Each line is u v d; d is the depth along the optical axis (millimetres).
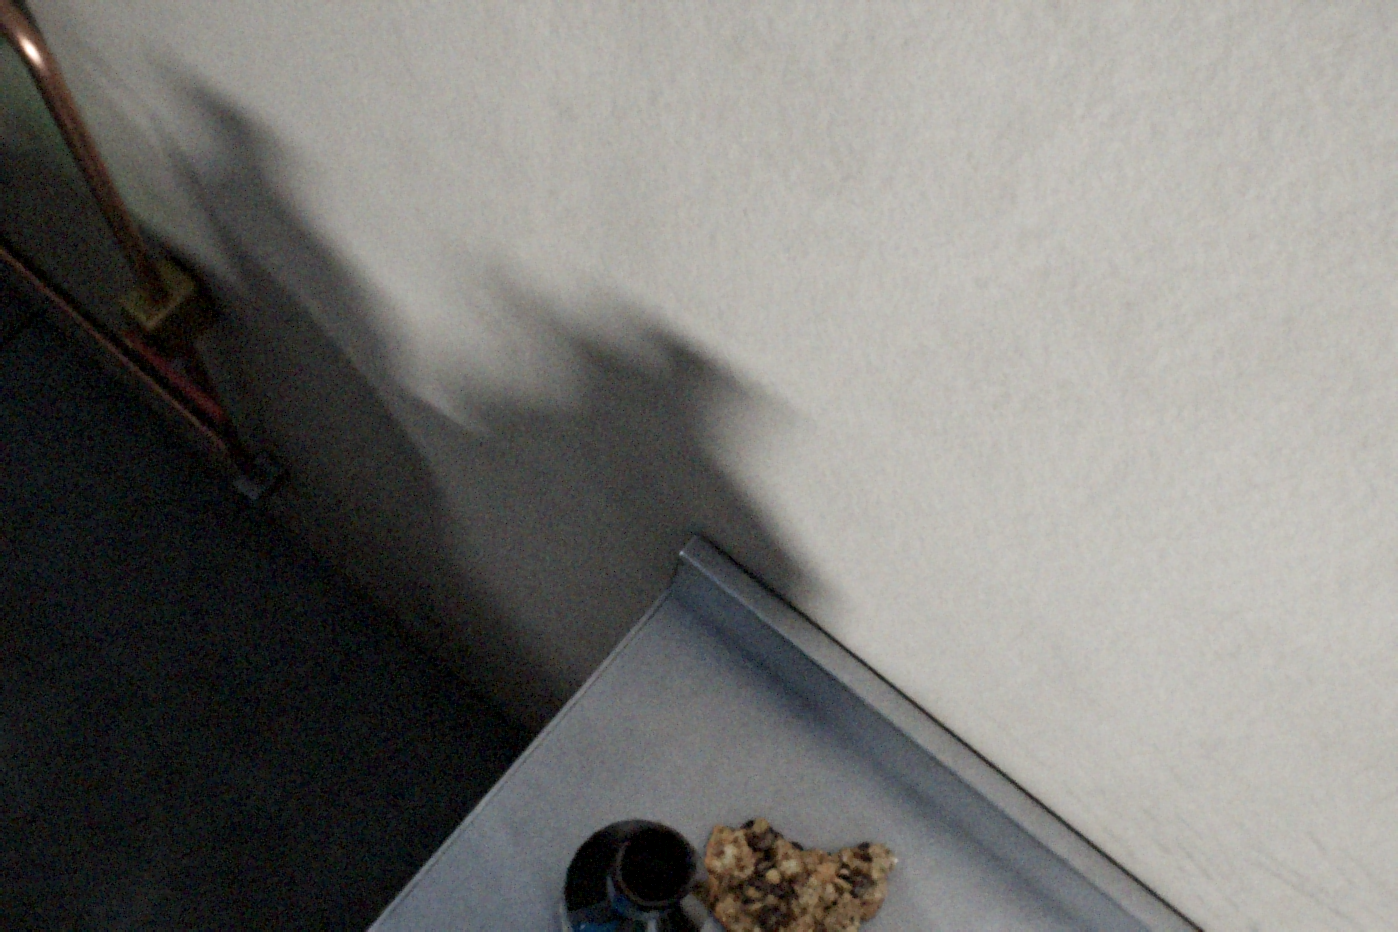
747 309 490
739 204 442
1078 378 392
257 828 1512
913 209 384
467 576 1146
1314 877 525
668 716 713
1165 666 481
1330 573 380
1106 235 340
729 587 678
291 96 624
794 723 718
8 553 1595
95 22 732
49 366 1685
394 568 1348
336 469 1181
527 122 495
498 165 536
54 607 1577
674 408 599
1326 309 309
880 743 692
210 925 1469
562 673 1182
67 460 1643
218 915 1474
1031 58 313
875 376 466
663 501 695
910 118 357
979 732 644
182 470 1653
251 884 1489
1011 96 326
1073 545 462
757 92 392
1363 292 298
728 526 661
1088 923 687
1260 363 337
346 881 1501
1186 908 636
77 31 765
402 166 600
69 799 1501
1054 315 378
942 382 441
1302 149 281
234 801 1520
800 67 371
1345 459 342
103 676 1554
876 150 376
